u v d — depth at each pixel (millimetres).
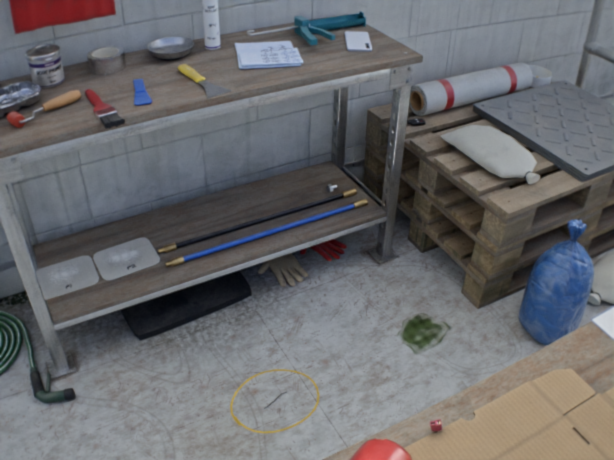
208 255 2029
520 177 2002
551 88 2561
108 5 1702
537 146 2167
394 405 1826
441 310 2148
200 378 1900
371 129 2440
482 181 2016
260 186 2356
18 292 2186
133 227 2145
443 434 826
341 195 2282
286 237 2110
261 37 1969
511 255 2041
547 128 2259
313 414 1800
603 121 2330
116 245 2065
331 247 2403
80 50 1818
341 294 2210
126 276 1942
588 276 1885
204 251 2014
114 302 1853
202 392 1857
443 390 1870
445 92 2344
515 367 923
